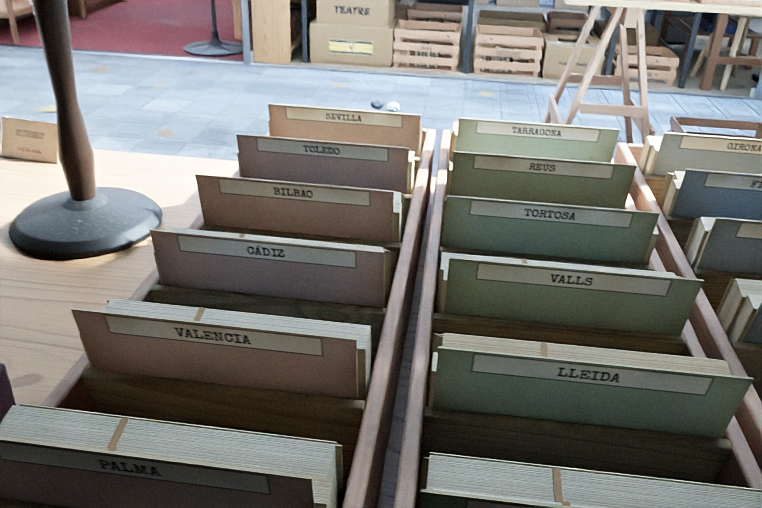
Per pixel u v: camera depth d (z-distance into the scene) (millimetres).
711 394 325
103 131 3236
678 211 565
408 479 314
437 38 4319
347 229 509
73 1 5474
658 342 417
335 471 301
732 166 628
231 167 809
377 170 576
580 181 559
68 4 5490
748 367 421
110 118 3399
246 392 361
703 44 5444
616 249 491
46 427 295
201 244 421
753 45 4699
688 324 432
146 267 605
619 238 485
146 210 667
